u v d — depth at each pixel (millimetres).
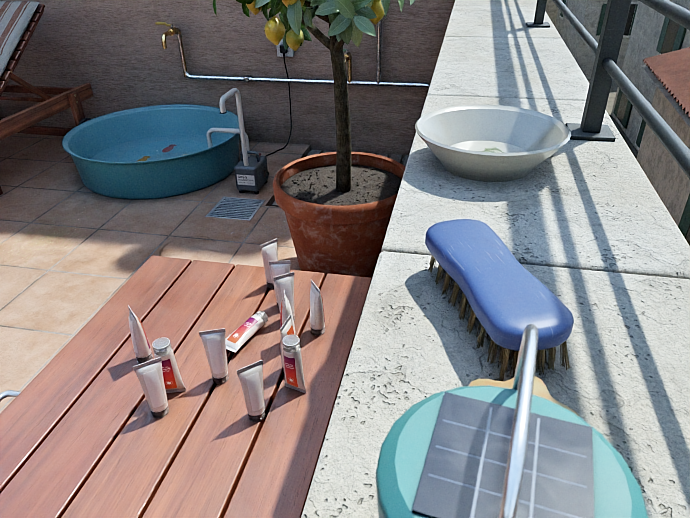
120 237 2259
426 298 511
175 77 3084
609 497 187
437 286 527
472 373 428
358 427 385
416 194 700
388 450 208
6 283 1990
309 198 1780
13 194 2632
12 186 2710
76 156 2486
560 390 411
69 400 830
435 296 514
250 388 754
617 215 642
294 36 1695
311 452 741
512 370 430
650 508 330
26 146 3183
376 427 385
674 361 435
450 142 810
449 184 723
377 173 1942
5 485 713
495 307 415
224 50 2947
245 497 686
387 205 1666
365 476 351
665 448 366
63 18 3042
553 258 566
